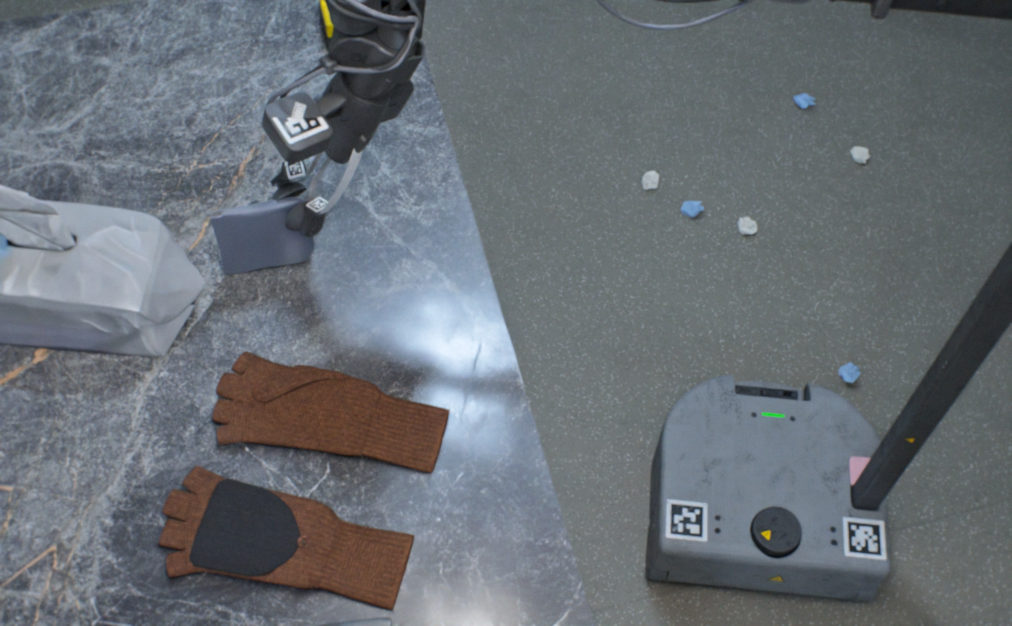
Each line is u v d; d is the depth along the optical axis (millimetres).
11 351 1299
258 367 1284
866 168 2422
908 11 2654
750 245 2314
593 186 2371
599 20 2602
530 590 1187
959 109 2513
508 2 2619
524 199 2348
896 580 1981
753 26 2612
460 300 1356
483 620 1170
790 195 2380
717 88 2516
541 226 2317
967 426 2132
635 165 2403
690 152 2425
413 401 1288
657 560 1867
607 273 2268
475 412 1284
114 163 1434
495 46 2551
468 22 2584
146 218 1281
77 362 1296
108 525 1204
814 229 2339
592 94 2494
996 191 2406
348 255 1381
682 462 1898
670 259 2290
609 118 2462
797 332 2218
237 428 1246
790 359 2188
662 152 2422
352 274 1368
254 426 1248
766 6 2644
